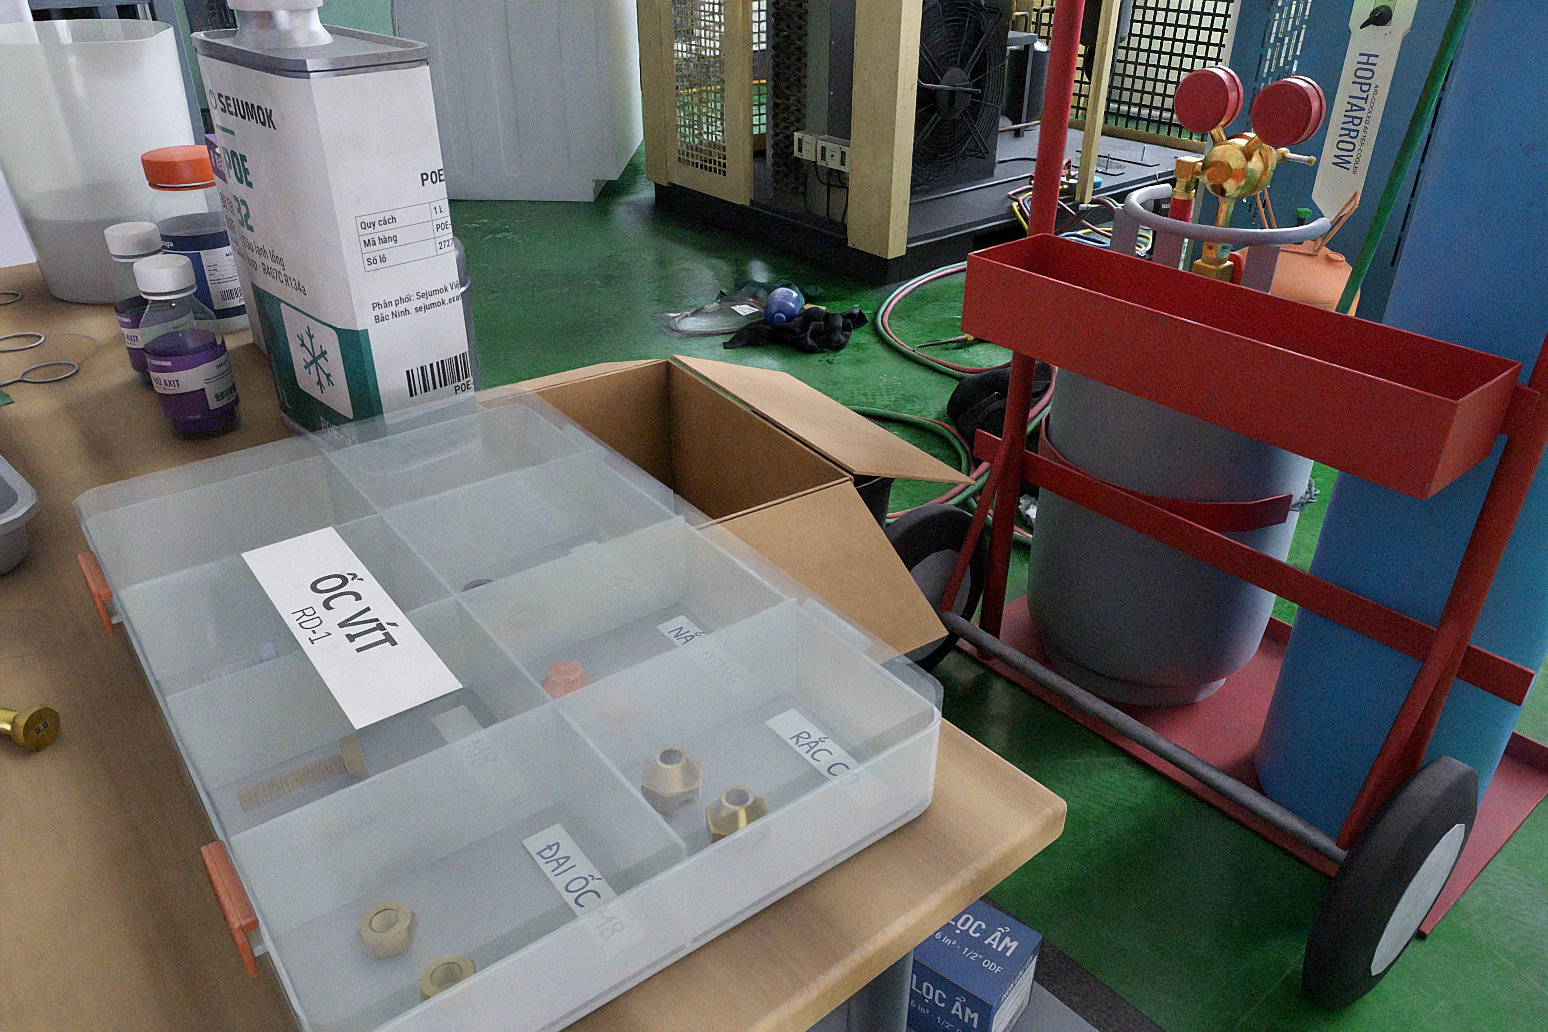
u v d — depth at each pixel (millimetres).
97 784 346
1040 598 1412
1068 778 1294
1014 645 1503
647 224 3282
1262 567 1120
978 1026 902
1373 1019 1026
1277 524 1256
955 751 361
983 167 3398
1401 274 990
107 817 334
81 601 431
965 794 344
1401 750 999
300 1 468
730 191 3142
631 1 3666
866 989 395
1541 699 1423
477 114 3378
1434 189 938
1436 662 977
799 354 2415
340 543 380
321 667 322
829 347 2451
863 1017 403
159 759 356
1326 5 2108
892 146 2625
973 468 1931
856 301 2711
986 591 1405
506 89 3342
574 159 3436
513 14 3235
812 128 2981
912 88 2586
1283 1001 1042
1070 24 1073
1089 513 1289
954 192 3241
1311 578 1083
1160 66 3759
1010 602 1604
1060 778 1294
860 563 881
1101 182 3287
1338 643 1106
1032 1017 970
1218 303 1036
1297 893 1151
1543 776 1294
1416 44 2015
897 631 856
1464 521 978
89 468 526
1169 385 968
